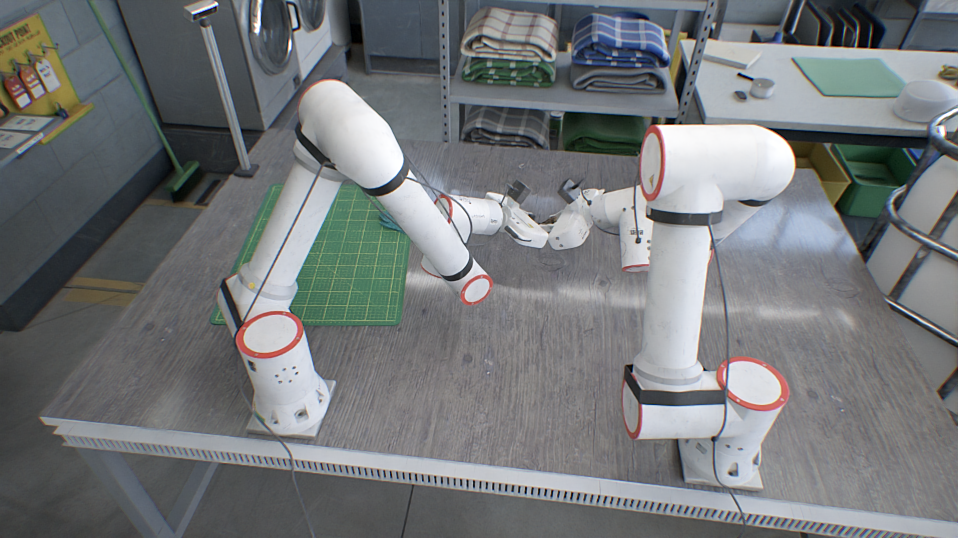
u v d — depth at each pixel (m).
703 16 2.025
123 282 2.750
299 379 1.140
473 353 1.379
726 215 1.082
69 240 2.736
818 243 1.708
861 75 2.441
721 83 2.378
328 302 1.490
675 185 0.909
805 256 1.664
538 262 1.623
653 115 2.264
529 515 1.968
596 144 2.497
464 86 2.363
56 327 2.540
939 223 1.495
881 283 1.700
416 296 1.515
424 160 1.999
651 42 2.237
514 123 2.562
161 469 2.067
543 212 1.794
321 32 3.950
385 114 4.009
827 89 2.338
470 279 1.260
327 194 1.114
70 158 2.701
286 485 2.030
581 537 1.918
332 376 1.322
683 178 0.903
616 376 1.338
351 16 4.769
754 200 1.005
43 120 2.280
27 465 2.072
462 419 1.246
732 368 1.068
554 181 1.920
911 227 1.554
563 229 1.390
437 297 1.514
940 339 1.620
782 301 1.528
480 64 2.326
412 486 2.034
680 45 2.692
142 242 2.965
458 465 1.171
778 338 1.434
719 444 1.092
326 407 1.237
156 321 1.434
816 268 1.627
